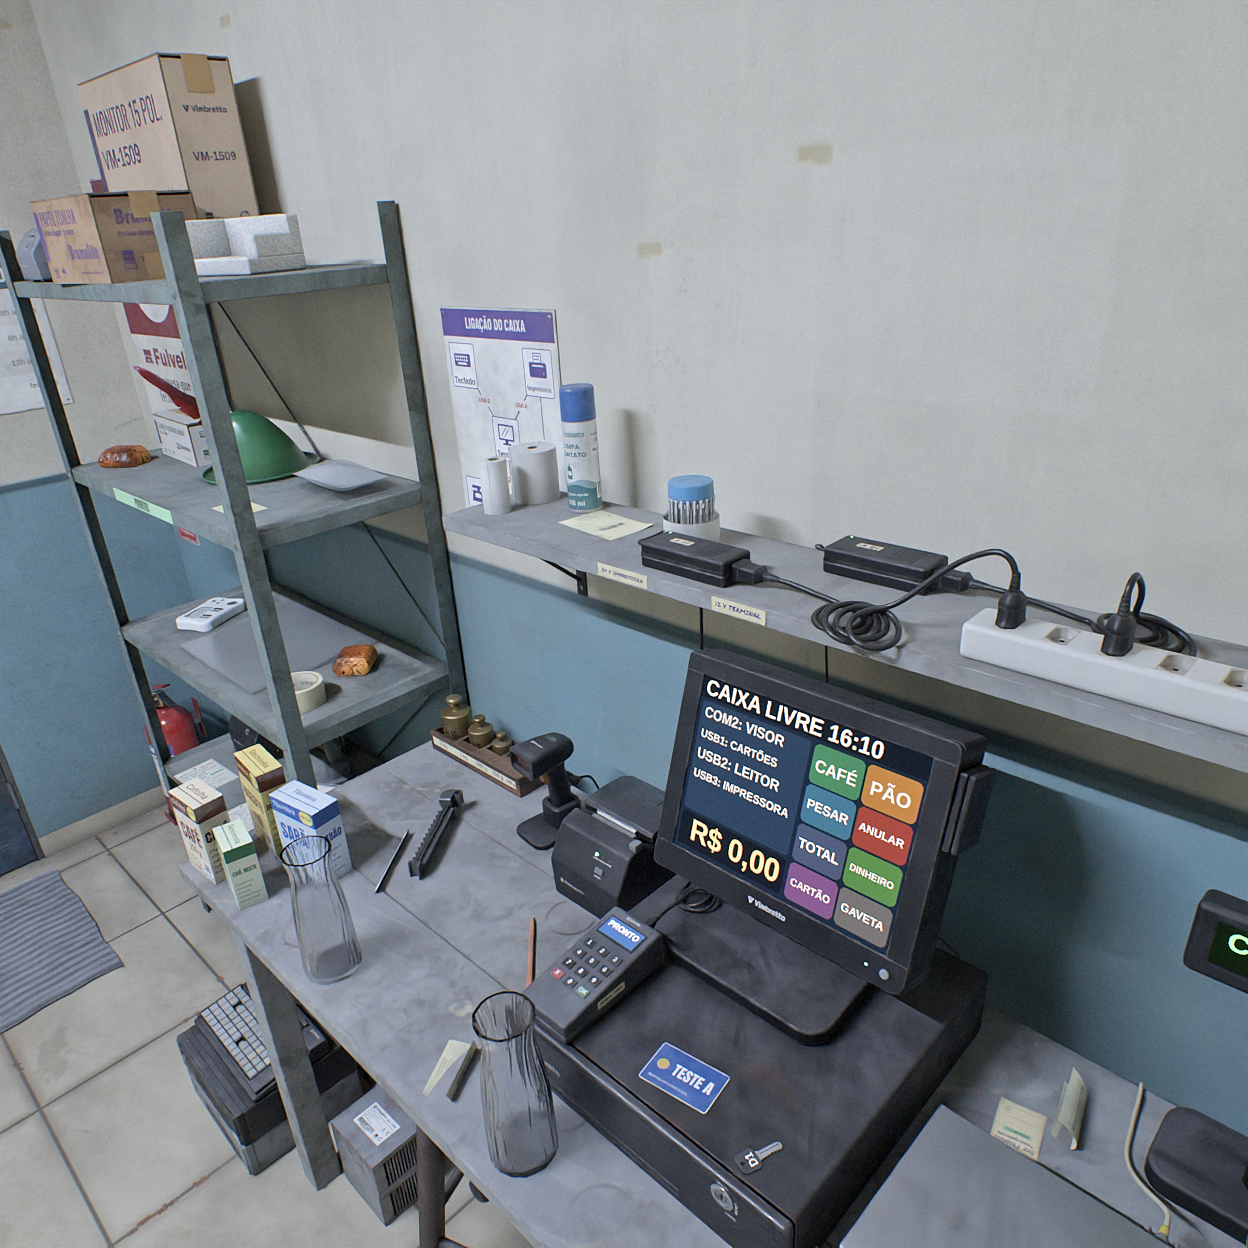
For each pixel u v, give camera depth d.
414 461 1.829
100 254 1.556
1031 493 0.994
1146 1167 0.968
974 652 0.856
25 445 2.605
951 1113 0.942
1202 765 0.965
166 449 2.168
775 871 1.089
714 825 1.148
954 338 0.995
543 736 1.532
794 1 0.993
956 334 0.992
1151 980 1.089
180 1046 1.998
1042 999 1.208
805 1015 1.041
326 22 1.558
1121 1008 1.130
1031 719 1.084
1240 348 0.820
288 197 1.825
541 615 1.704
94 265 1.585
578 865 1.365
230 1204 1.846
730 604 1.032
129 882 2.793
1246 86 0.757
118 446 2.100
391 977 1.299
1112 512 0.942
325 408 2.007
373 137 1.574
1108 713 0.772
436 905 1.430
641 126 1.185
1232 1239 0.914
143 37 2.014
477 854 1.538
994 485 1.019
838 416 1.127
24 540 2.663
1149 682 0.754
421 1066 1.159
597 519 1.324
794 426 1.176
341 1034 1.213
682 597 1.083
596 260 1.316
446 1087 1.128
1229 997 1.030
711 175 1.137
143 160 1.785
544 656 1.742
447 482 1.773
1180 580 0.919
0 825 2.815
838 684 1.269
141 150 1.777
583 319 1.373
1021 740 1.102
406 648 2.061
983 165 0.917
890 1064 1.004
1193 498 0.886
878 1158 0.986
